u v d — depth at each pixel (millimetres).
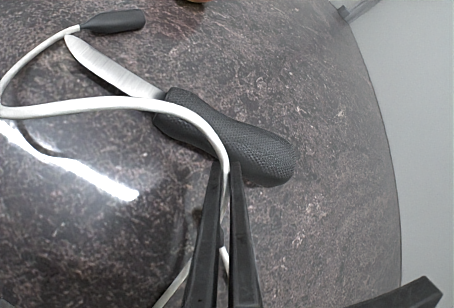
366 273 144
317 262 127
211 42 191
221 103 162
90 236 74
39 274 51
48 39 104
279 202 142
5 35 93
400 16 442
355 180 212
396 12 459
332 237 149
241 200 63
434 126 267
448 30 301
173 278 81
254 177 121
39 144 83
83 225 76
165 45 160
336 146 222
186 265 84
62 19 121
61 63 109
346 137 246
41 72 99
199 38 185
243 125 128
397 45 421
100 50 128
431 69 316
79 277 60
